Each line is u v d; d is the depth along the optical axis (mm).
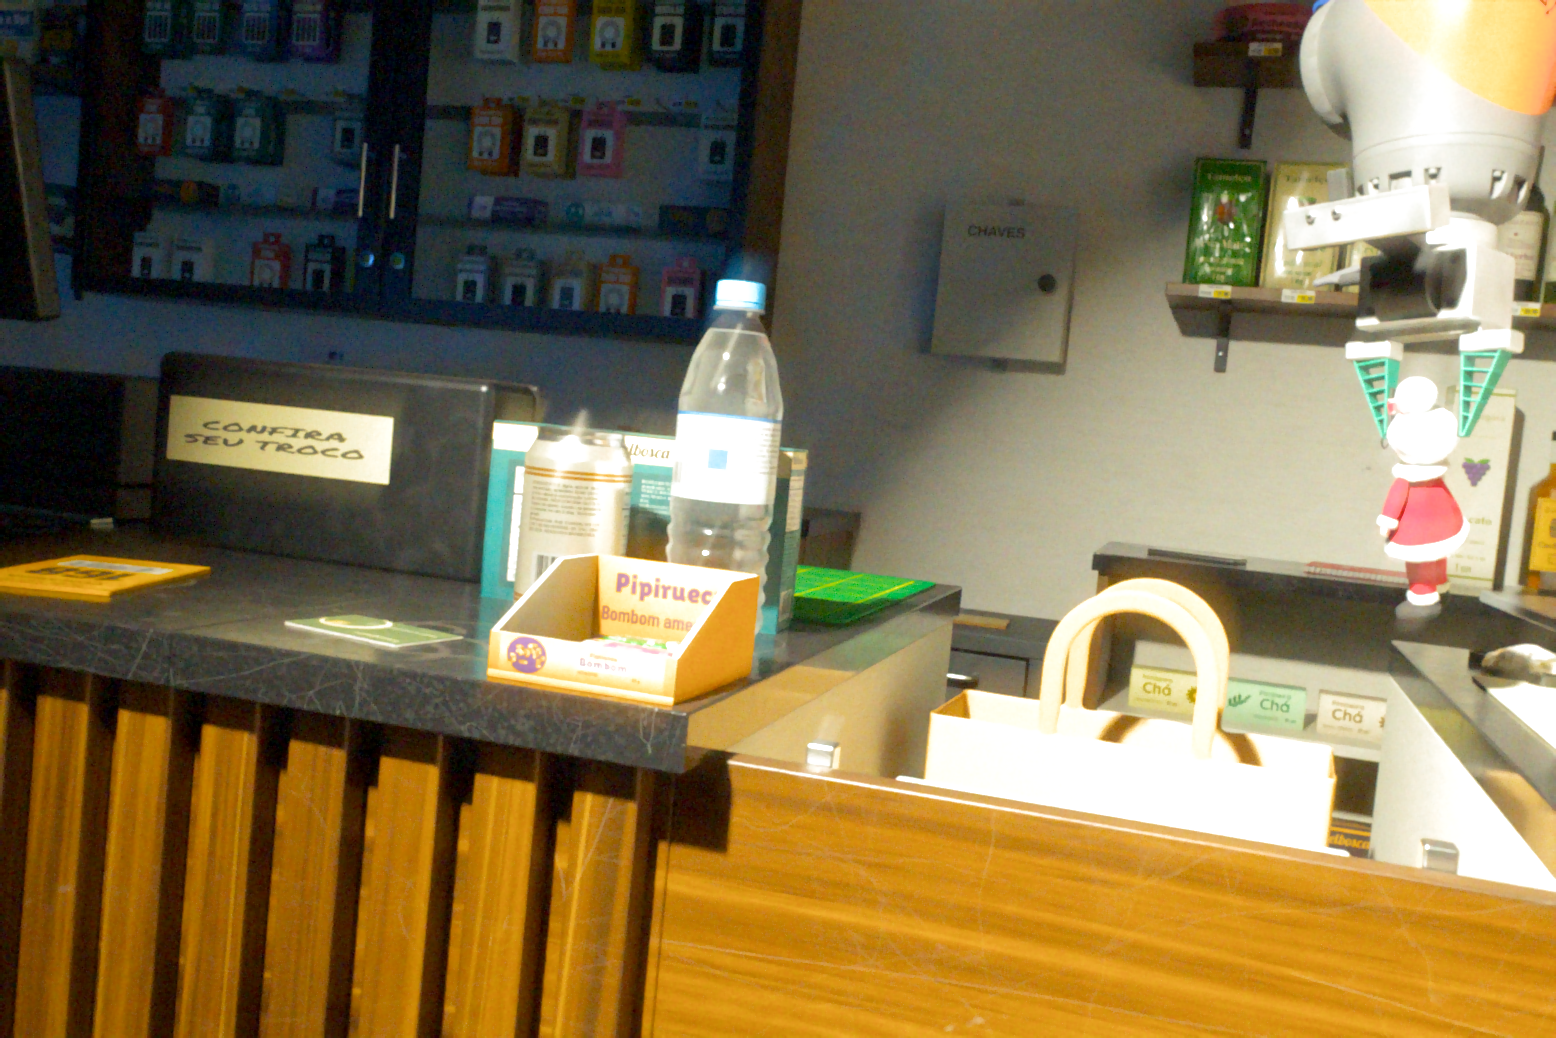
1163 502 2647
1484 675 1078
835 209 2815
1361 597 2203
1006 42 2707
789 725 841
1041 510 2713
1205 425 2621
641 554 958
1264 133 2576
